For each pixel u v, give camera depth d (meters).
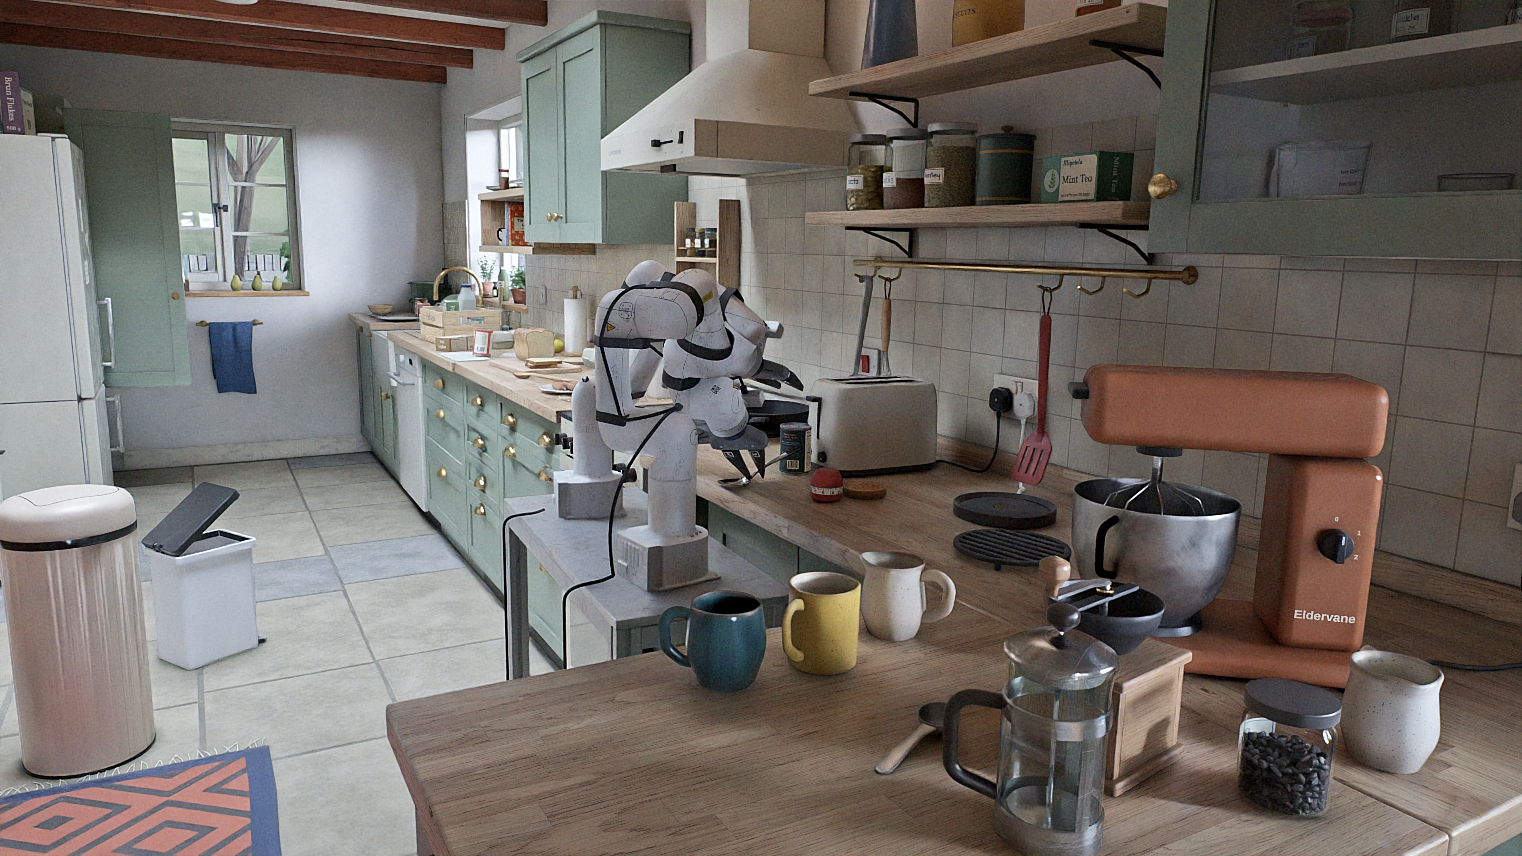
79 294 4.326
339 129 6.202
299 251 6.361
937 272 2.270
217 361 6.021
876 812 0.846
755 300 3.011
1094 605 0.911
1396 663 0.967
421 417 4.674
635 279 1.916
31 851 2.253
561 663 3.264
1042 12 1.962
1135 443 1.136
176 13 4.438
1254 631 1.177
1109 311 1.852
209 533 3.417
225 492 3.289
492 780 0.885
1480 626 1.300
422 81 6.205
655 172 2.821
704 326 1.687
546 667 3.291
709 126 2.284
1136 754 0.901
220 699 3.022
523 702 1.036
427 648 3.428
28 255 4.217
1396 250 1.112
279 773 2.611
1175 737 0.946
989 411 2.152
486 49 5.430
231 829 2.351
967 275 2.183
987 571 1.486
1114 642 0.894
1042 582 1.441
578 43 3.295
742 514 1.894
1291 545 1.114
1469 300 1.330
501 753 0.932
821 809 0.849
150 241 4.956
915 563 1.247
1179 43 1.332
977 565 1.513
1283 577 1.125
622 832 0.810
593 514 2.052
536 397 3.069
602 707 1.028
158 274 4.992
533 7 4.478
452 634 3.554
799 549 1.778
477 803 0.848
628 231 3.275
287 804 2.469
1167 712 0.927
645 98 3.231
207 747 2.739
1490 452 1.320
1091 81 1.868
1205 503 1.238
